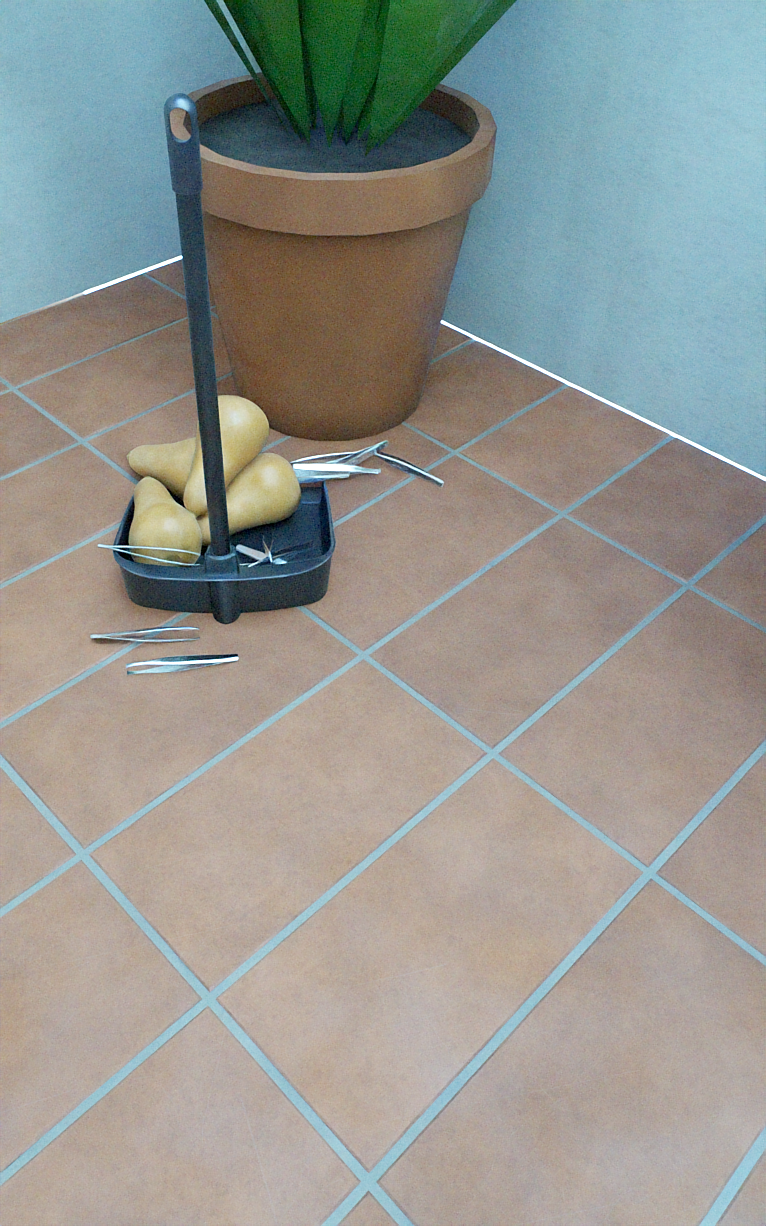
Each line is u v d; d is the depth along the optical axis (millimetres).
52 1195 554
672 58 913
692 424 1085
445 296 1034
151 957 656
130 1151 571
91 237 1293
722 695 831
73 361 1201
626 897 696
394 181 853
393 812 741
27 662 843
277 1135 579
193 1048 614
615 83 964
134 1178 561
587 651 865
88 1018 626
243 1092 596
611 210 1033
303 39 885
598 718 810
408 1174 565
